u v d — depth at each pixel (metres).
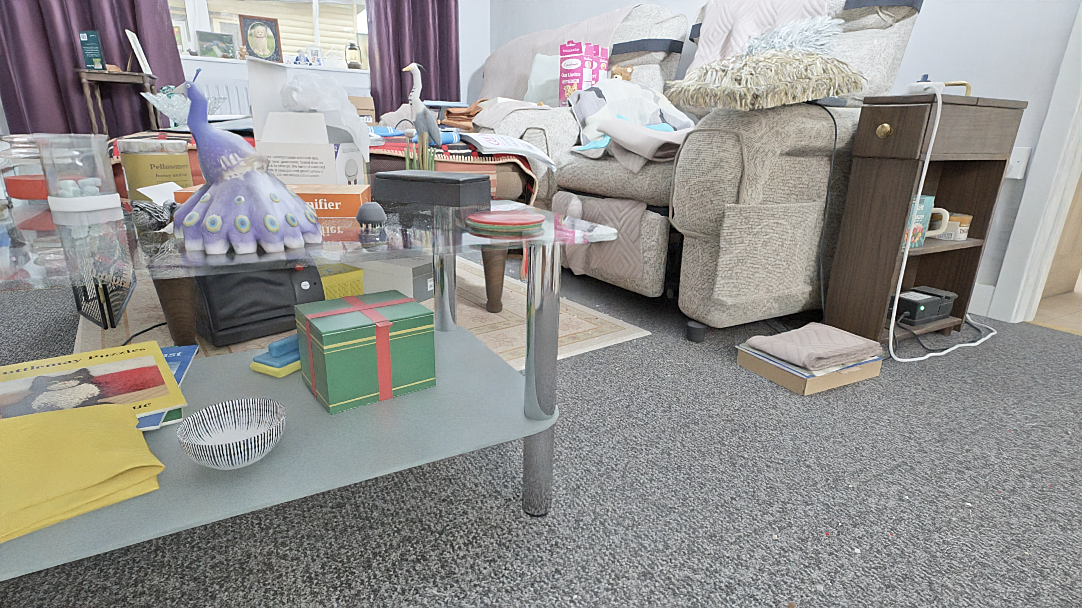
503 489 0.811
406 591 0.630
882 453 0.934
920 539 0.738
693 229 1.335
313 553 0.683
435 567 0.665
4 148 2.539
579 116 1.885
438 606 0.612
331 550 0.688
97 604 0.607
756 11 1.795
